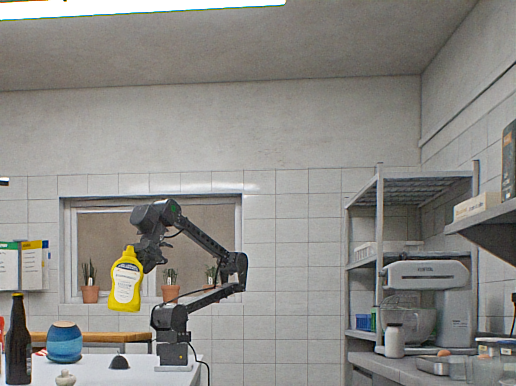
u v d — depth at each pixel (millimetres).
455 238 3413
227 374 4219
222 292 2206
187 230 2046
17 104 4327
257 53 3708
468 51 3224
